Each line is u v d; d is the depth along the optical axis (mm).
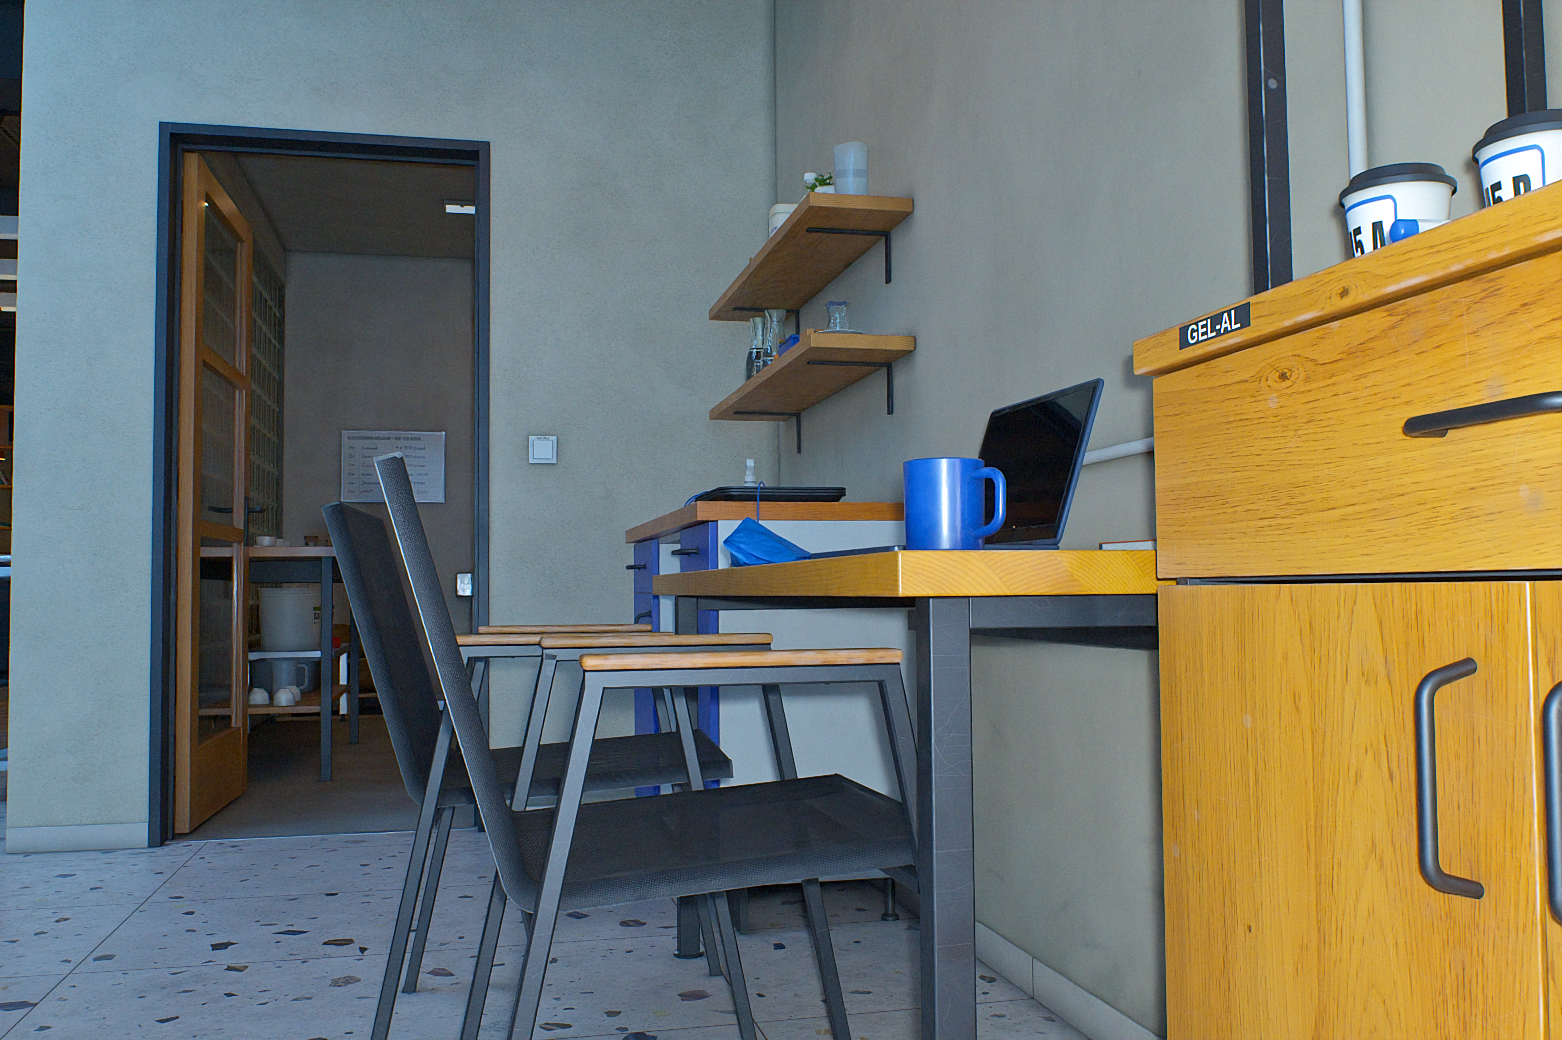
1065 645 2219
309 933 2815
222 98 3948
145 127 3895
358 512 2113
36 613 3762
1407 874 818
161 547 3839
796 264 3447
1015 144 2424
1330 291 874
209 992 2397
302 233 8098
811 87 3872
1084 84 2151
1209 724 1039
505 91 4140
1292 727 934
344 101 4028
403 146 4059
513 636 1912
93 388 3826
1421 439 807
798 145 4023
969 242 2647
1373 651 850
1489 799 752
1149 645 1756
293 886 3273
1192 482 1065
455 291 8735
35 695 3750
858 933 2779
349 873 3423
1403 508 823
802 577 1491
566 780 1252
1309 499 916
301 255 8526
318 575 5792
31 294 3801
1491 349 751
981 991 2367
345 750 6144
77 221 3839
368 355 8589
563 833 1249
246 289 4821
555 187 4160
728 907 1951
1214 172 1775
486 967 1748
